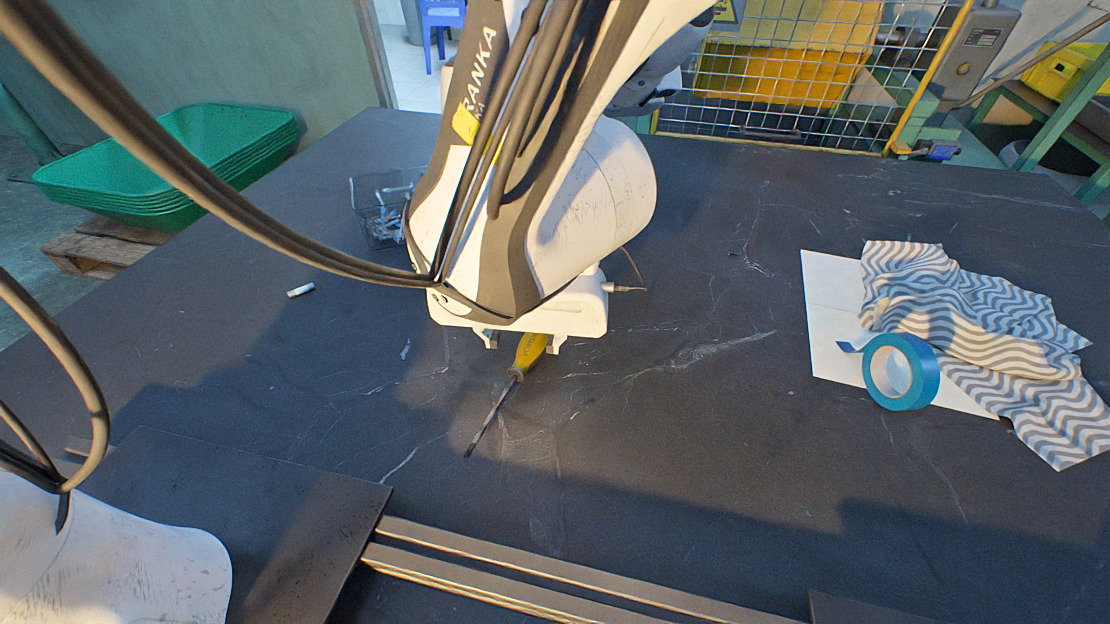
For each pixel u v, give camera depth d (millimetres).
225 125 2132
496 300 243
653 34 142
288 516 393
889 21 1482
